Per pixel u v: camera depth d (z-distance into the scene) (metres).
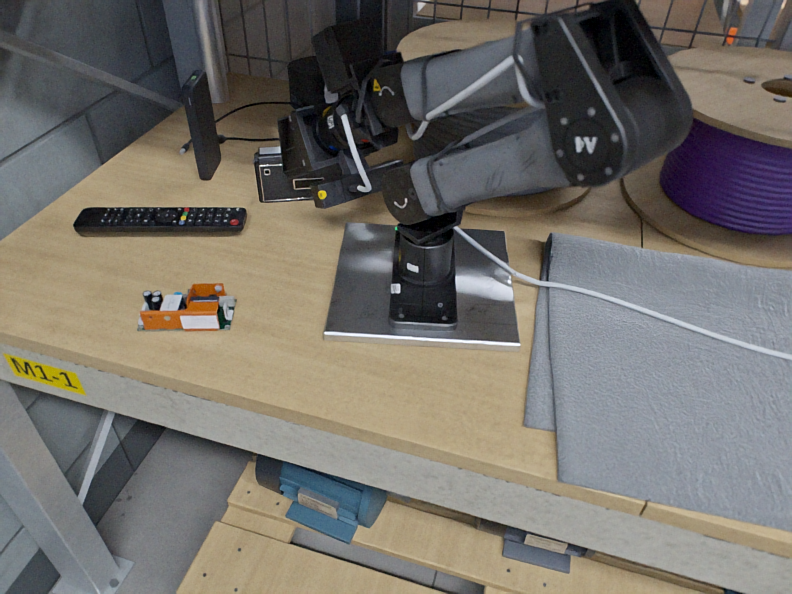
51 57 0.853
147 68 1.169
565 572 1.117
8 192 0.924
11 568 1.099
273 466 1.122
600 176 0.430
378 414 0.596
